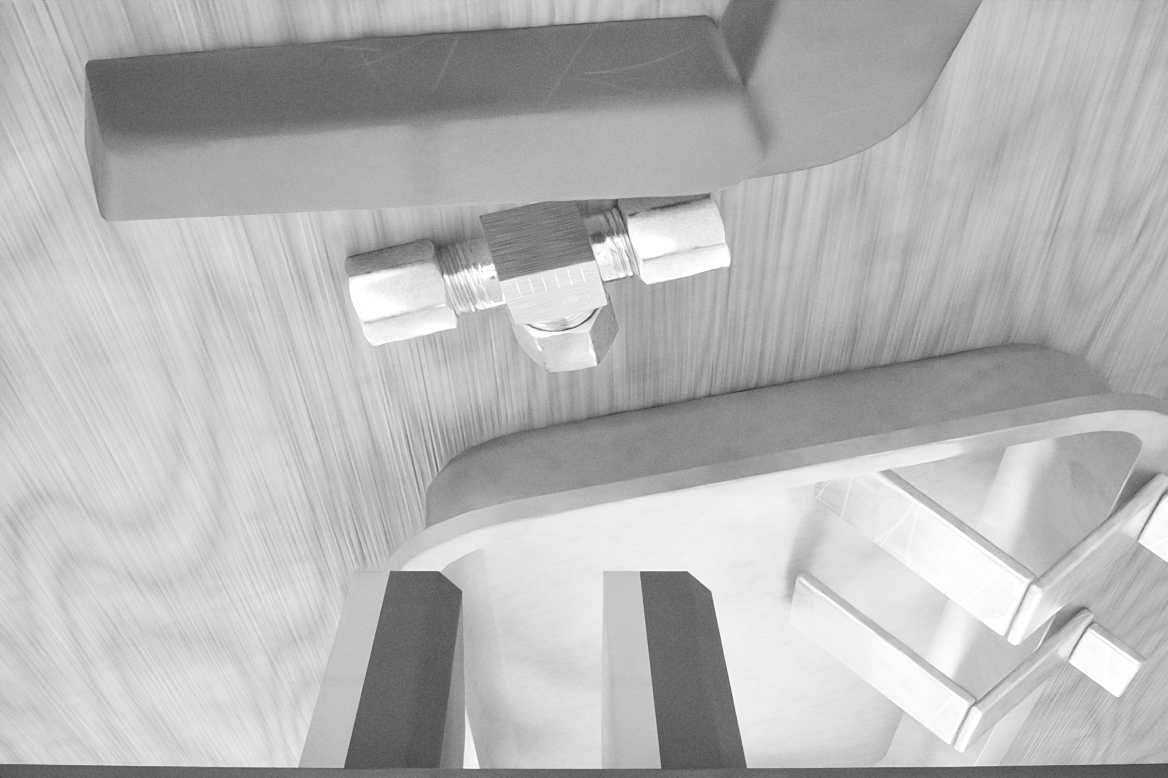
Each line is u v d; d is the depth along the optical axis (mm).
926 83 260
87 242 277
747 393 354
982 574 366
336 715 154
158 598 389
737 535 413
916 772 123
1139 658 425
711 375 351
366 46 245
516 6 250
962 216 319
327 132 238
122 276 287
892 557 442
